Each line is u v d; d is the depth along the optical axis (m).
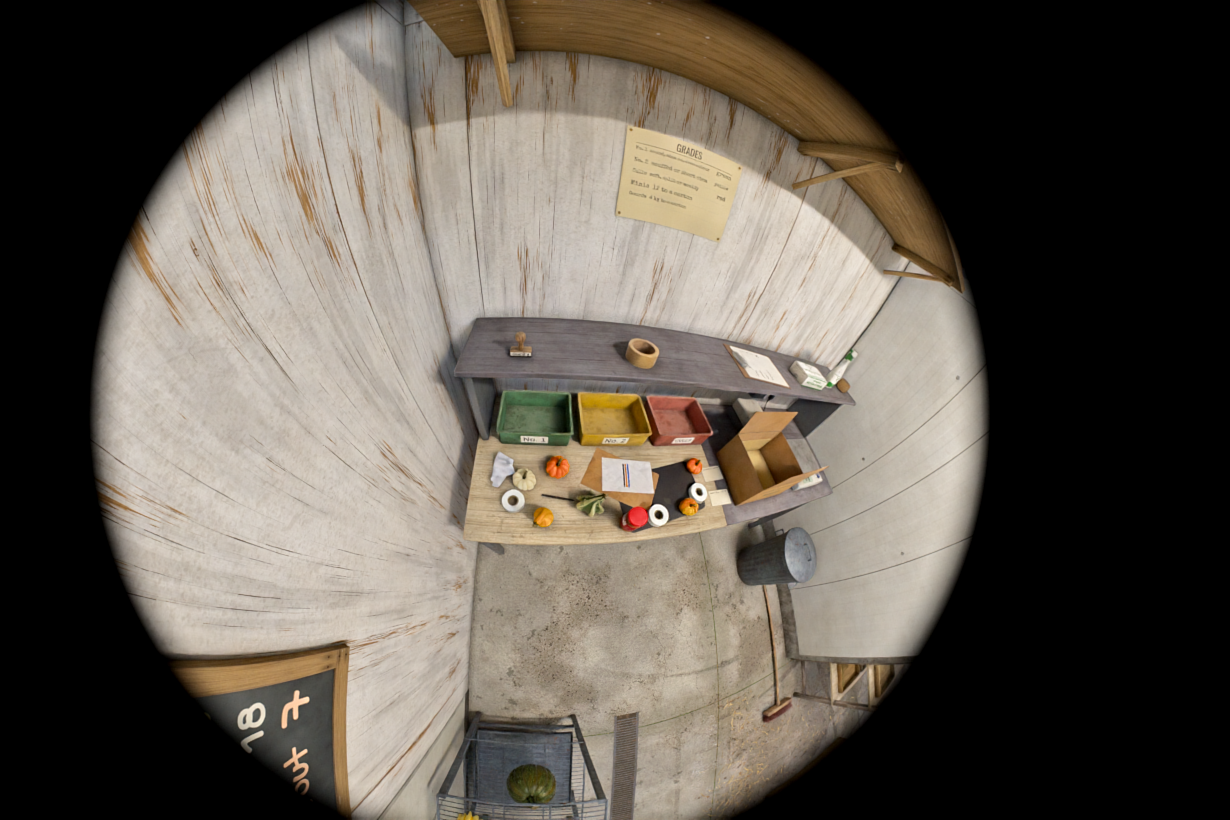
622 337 0.818
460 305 0.858
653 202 0.526
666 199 0.510
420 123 0.326
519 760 0.487
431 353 0.816
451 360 1.034
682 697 0.762
